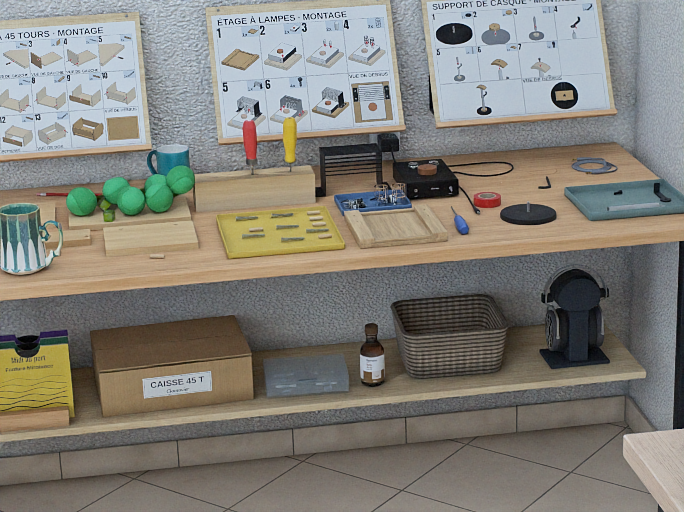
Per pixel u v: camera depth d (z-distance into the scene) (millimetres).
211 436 4396
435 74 4070
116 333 4165
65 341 3960
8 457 4318
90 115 3945
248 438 4409
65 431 3940
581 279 4122
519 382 4102
